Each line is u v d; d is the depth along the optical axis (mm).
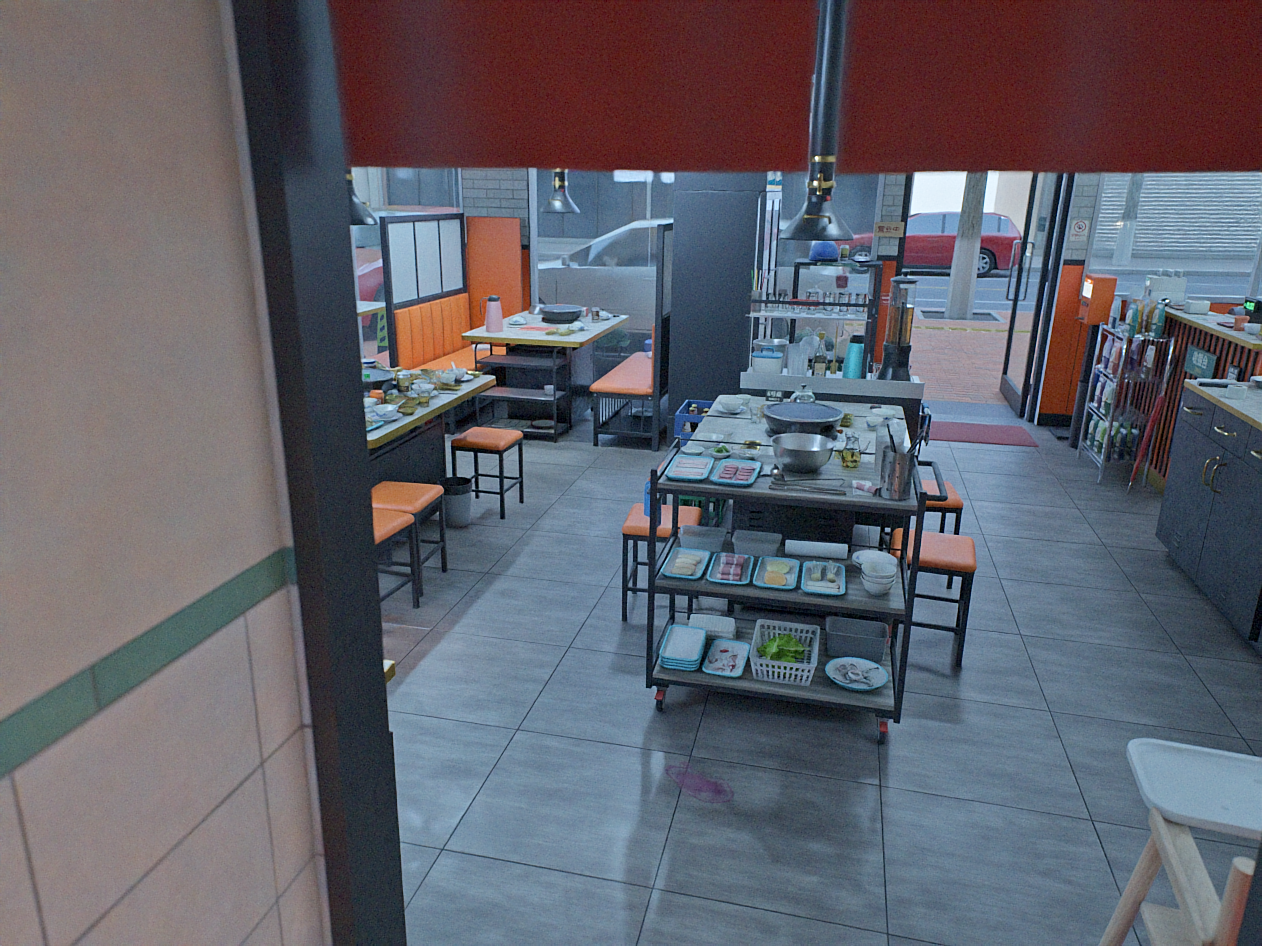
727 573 3042
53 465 773
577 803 2733
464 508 4887
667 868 2482
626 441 6638
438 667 3487
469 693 3312
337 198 1060
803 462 3011
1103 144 844
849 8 870
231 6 918
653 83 929
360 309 7685
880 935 2278
